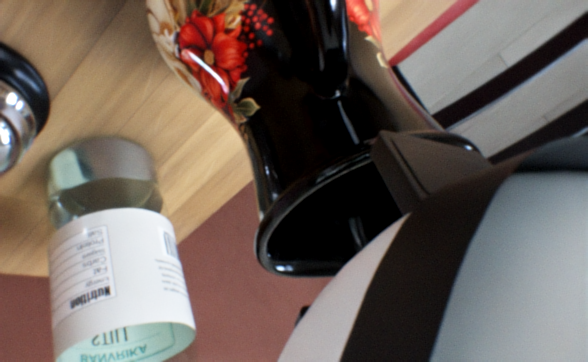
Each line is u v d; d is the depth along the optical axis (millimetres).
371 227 176
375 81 135
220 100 168
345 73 119
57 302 232
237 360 599
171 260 256
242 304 668
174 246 269
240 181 368
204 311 607
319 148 122
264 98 144
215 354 579
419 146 75
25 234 334
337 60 112
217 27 157
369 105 127
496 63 1629
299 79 138
